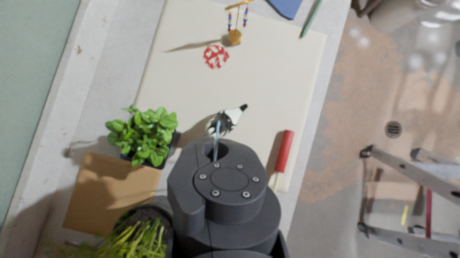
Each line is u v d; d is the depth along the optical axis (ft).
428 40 4.535
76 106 1.266
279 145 1.375
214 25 1.390
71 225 1.297
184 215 0.227
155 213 1.040
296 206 4.254
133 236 1.014
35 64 1.013
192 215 0.225
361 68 4.440
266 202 0.317
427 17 4.356
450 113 4.487
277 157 1.318
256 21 1.404
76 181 1.305
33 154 1.086
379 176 4.358
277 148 1.374
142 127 0.849
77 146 1.320
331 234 4.262
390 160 3.706
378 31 4.493
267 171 1.365
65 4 1.077
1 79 0.886
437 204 4.389
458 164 3.500
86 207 1.306
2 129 0.950
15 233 1.098
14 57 0.911
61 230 1.294
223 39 1.389
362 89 4.422
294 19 1.419
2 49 0.857
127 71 1.354
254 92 1.384
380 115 4.415
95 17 1.208
